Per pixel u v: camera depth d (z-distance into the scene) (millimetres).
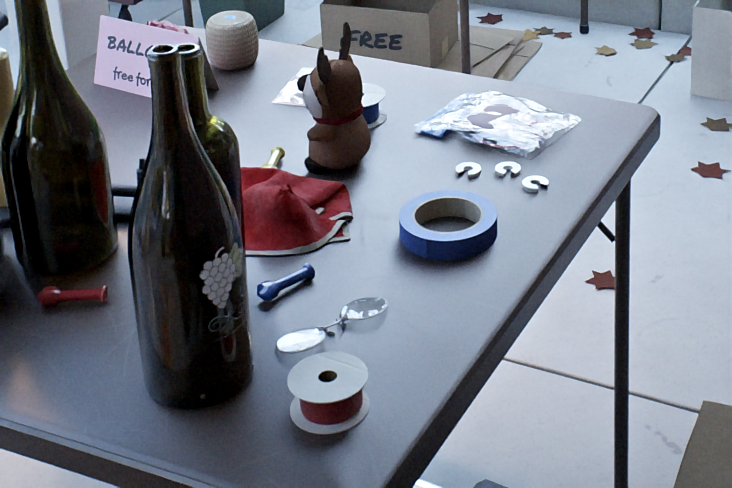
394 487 1233
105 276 1547
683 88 3547
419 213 1611
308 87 1718
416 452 1270
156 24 2140
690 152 3231
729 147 3248
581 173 1718
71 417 1328
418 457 1273
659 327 2608
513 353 2550
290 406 1324
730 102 3464
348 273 1531
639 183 3106
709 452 1711
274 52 2098
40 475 2311
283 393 1344
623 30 3907
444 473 2267
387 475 1235
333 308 1470
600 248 2864
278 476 1239
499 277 1512
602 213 1684
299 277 1506
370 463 1249
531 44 3822
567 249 1582
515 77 3645
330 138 1716
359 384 1296
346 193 1680
